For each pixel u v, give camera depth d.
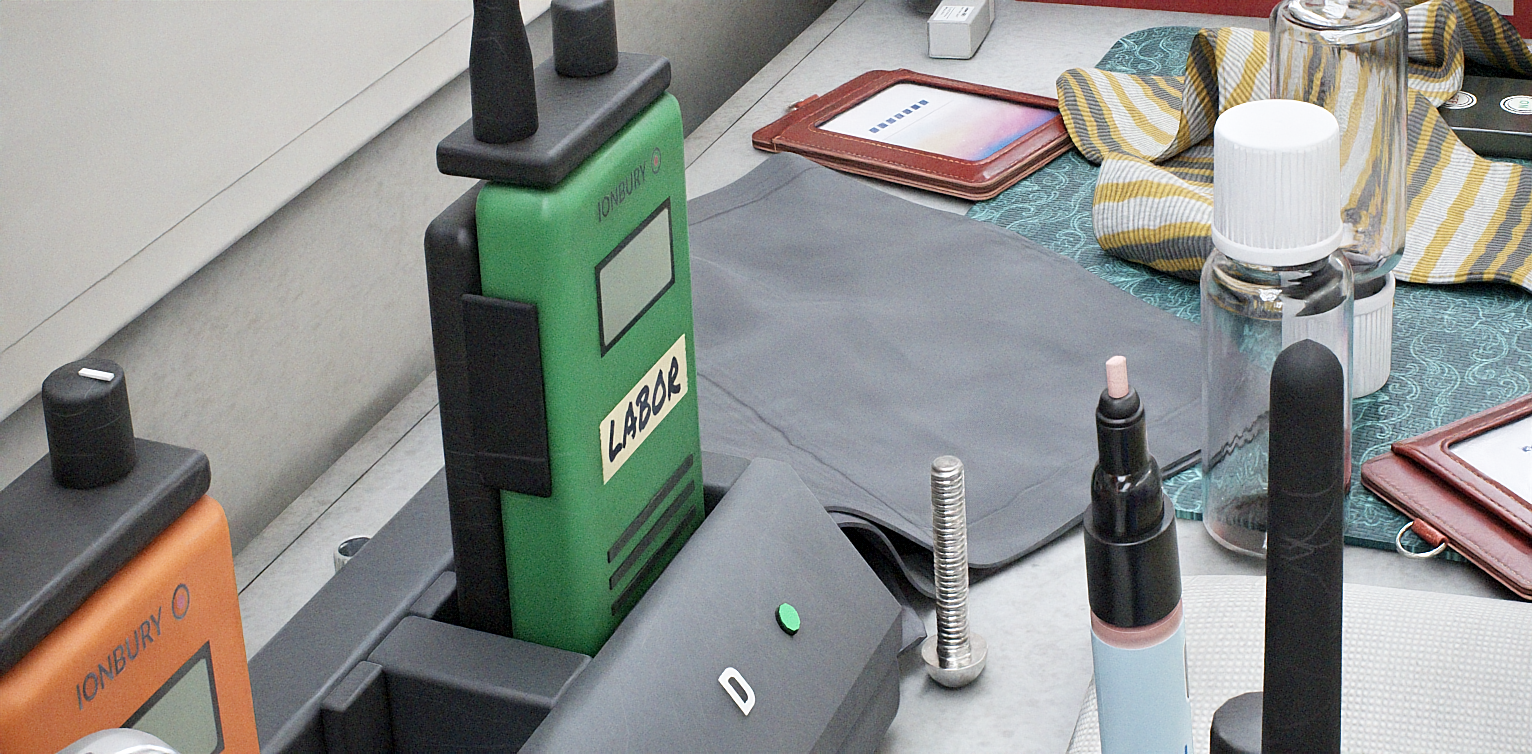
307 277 0.825
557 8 0.487
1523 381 0.661
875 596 0.539
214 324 0.777
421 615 0.498
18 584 0.331
